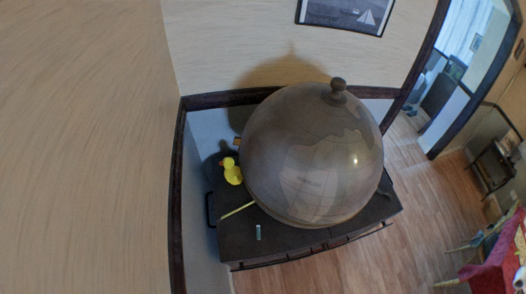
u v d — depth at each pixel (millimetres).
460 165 1686
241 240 588
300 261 1118
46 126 78
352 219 642
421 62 565
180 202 371
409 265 1028
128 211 192
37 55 57
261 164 376
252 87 593
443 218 1251
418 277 949
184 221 426
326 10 406
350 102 362
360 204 366
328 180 323
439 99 1994
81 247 96
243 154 436
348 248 1167
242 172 461
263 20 424
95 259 108
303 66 562
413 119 2177
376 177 357
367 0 377
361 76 627
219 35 435
